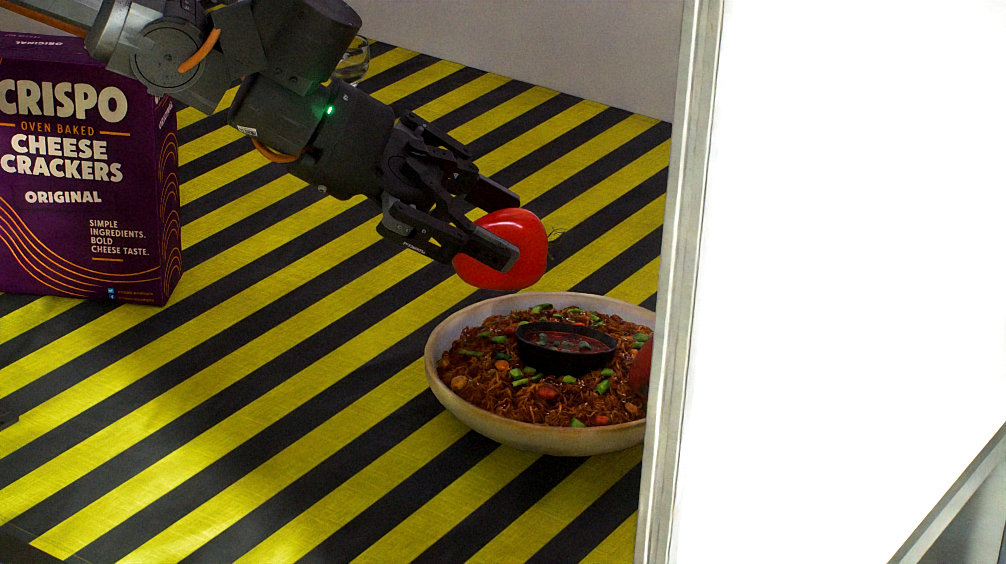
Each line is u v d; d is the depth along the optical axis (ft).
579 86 6.622
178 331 5.030
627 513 4.360
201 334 5.021
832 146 3.173
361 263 5.430
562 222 5.730
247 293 5.238
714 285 2.912
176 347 4.954
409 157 4.339
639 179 6.037
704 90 2.760
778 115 2.933
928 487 4.343
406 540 4.228
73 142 4.919
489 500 4.383
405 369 4.903
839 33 3.051
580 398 4.437
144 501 4.320
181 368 4.859
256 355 4.935
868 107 3.267
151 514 4.275
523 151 6.197
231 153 6.082
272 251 5.474
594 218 5.764
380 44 7.028
